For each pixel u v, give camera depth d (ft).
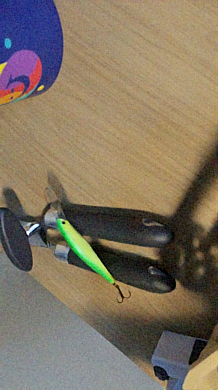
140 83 0.604
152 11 0.529
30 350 2.680
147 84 0.598
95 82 0.653
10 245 0.915
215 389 0.539
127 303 1.005
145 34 0.553
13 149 0.899
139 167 0.707
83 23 0.601
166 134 0.632
